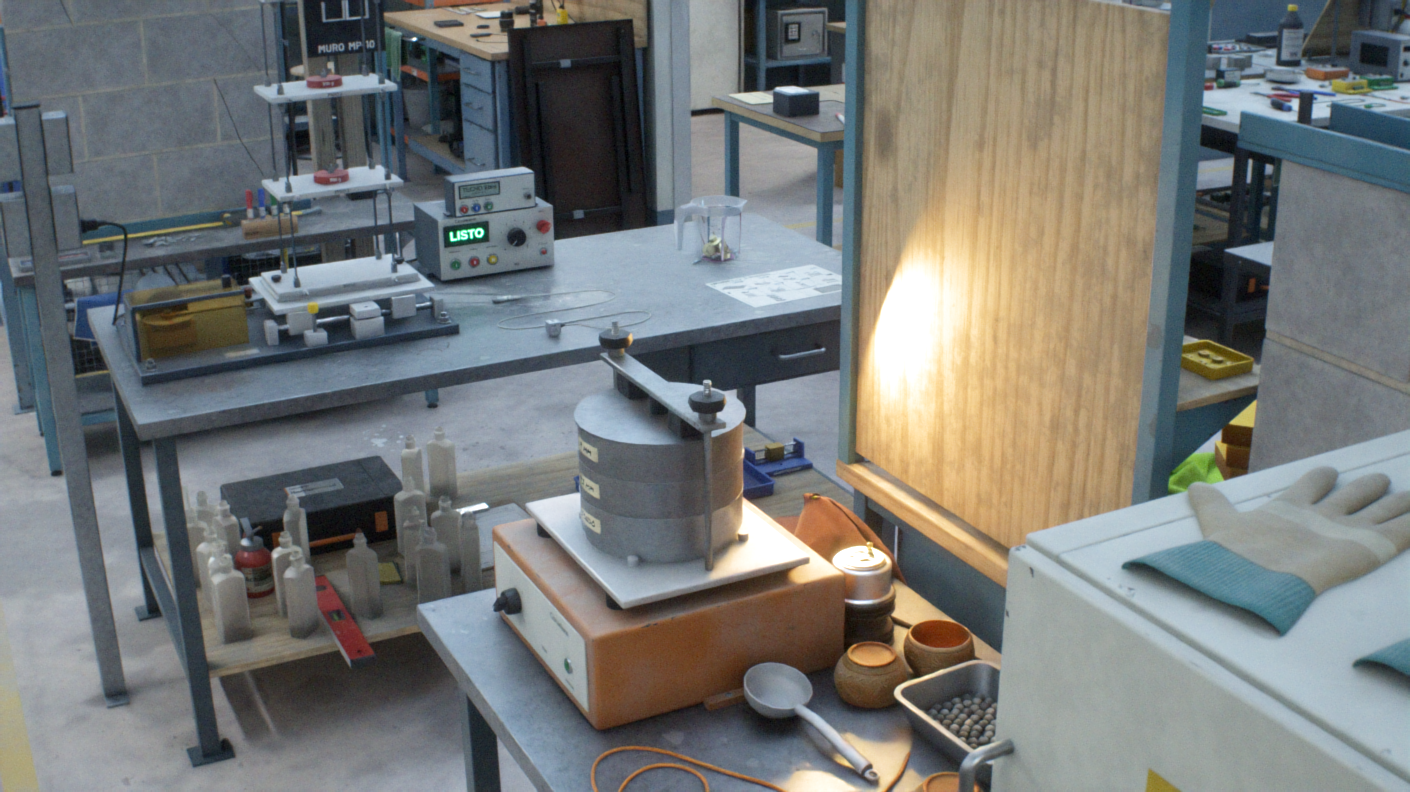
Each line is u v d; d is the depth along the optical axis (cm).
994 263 201.0
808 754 181.8
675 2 670.9
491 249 369.7
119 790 306.2
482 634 208.9
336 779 311.5
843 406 238.5
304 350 318.6
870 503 240.7
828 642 198.1
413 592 344.2
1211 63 590.6
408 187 791.8
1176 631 94.9
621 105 670.9
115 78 452.6
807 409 500.2
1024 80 189.2
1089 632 99.8
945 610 235.9
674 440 188.0
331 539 358.4
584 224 672.6
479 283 366.8
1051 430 196.1
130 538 415.2
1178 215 168.6
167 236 467.2
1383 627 93.9
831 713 190.0
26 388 502.4
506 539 206.2
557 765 180.1
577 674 187.8
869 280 228.3
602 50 662.8
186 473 456.2
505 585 207.4
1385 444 121.0
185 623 306.2
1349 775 81.1
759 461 406.9
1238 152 502.0
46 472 457.0
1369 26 607.1
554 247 395.2
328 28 488.0
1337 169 156.1
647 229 410.5
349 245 537.5
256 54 469.8
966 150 202.2
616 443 188.1
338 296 327.3
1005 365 202.5
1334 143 155.8
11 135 293.2
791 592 193.0
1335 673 89.0
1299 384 166.6
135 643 362.2
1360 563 100.4
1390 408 155.7
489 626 210.9
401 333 327.2
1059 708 103.9
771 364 349.5
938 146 207.5
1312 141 158.4
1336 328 160.6
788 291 358.2
